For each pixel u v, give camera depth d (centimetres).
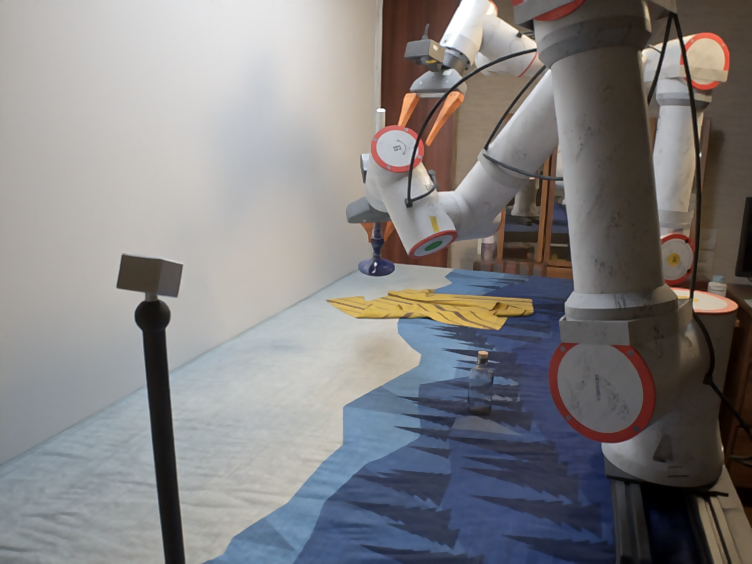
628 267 56.4
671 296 56.9
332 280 179.3
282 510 67.9
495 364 115.4
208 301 117.8
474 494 71.9
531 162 81.5
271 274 142.1
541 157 81.1
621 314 55.9
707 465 66.9
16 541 60.1
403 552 61.2
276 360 115.3
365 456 80.5
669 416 67.2
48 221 78.8
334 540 62.9
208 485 72.5
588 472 76.9
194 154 108.7
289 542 62.3
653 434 68.2
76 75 80.5
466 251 259.7
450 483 74.2
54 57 76.6
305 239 158.4
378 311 143.8
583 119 56.7
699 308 65.0
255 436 85.2
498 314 146.9
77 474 73.5
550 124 76.9
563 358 60.6
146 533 62.8
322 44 156.2
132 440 82.8
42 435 80.8
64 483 71.4
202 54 107.6
